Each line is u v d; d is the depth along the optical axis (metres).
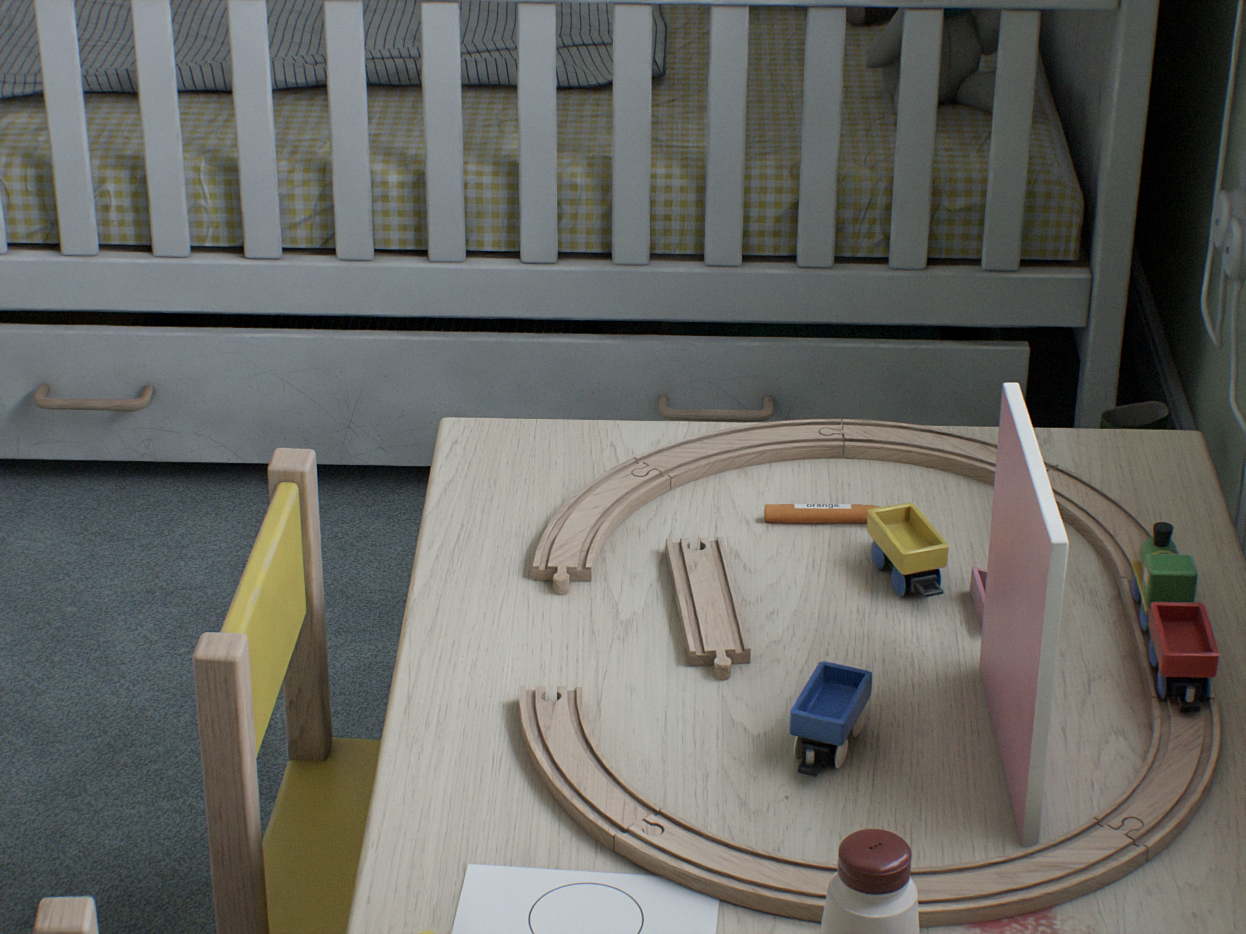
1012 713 1.613
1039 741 1.545
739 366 2.788
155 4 2.613
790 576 1.846
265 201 2.713
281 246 2.743
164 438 2.847
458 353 2.789
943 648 1.769
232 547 2.782
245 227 2.728
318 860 1.891
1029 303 2.742
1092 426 2.799
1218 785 1.638
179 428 2.841
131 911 2.266
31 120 2.819
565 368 2.794
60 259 2.746
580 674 1.739
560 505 1.928
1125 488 1.955
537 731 1.667
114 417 2.836
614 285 2.744
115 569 2.743
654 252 2.755
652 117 2.841
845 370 2.788
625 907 1.531
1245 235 2.371
